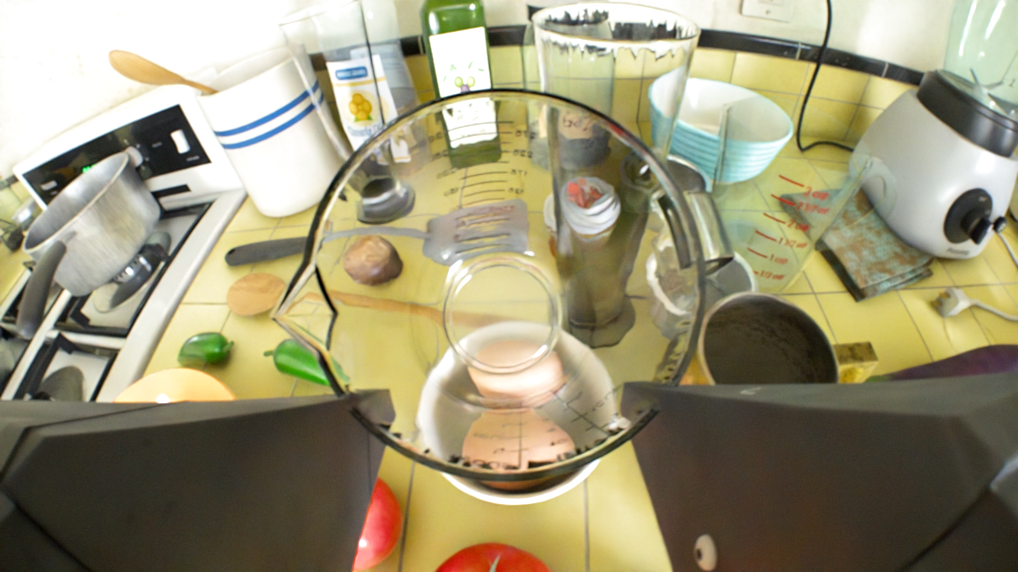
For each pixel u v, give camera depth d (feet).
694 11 1.212
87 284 1.034
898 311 0.881
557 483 0.623
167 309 1.108
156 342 1.042
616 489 0.710
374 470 0.286
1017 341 0.722
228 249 1.280
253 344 0.996
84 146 1.255
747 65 1.305
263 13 1.216
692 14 1.222
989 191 0.744
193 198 1.561
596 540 0.649
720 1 1.164
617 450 0.762
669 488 0.231
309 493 0.182
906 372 0.645
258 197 1.284
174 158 1.372
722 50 1.268
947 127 0.780
